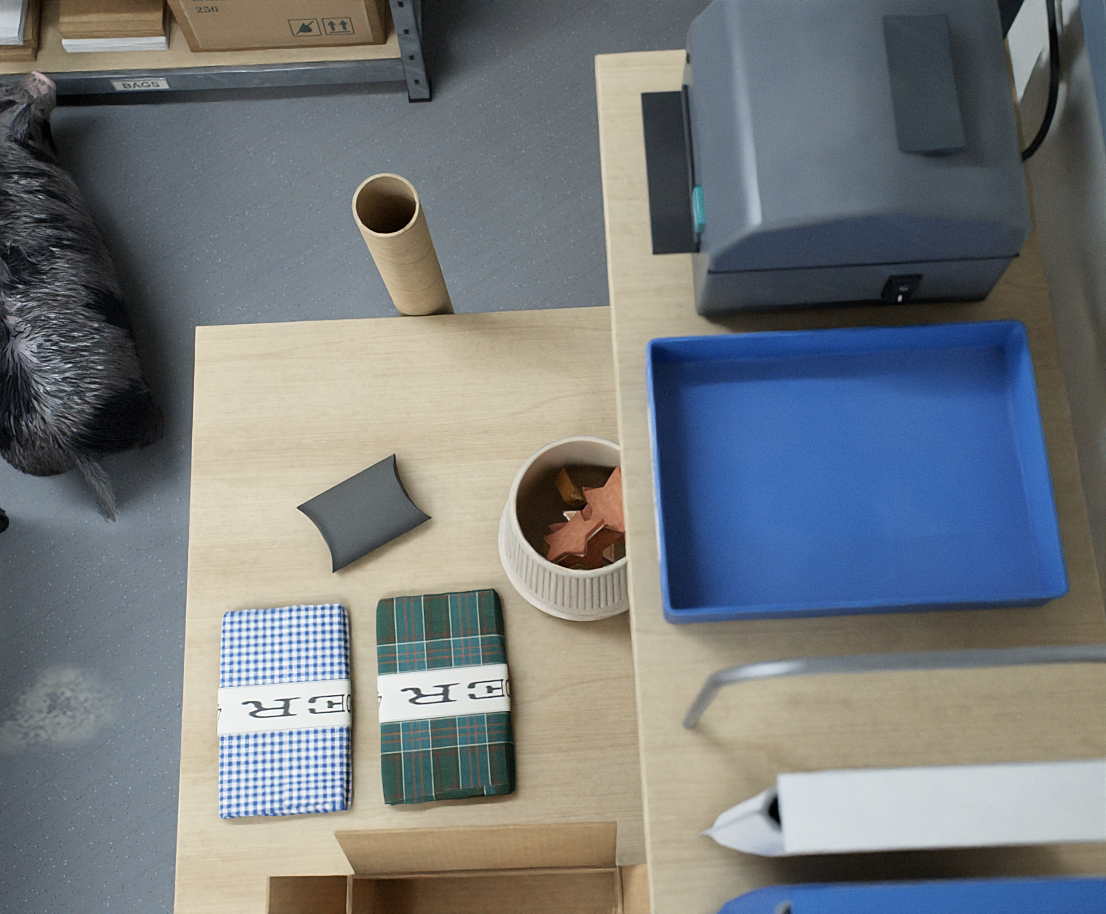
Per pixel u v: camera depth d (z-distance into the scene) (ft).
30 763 7.305
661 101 3.003
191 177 8.327
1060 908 1.859
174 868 7.133
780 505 2.903
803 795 1.907
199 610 4.601
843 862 2.699
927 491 2.907
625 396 2.995
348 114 8.440
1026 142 3.440
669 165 2.956
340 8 7.779
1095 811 1.895
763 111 2.703
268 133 8.409
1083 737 2.764
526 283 8.085
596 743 4.449
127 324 7.239
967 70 2.735
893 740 2.767
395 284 4.557
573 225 8.192
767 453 2.938
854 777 1.913
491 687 4.444
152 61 8.115
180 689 7.406
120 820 7.209
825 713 2.785
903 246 2.732
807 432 2.951
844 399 2.972
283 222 8.229
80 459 7.039
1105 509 3.057
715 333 3.036
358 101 8.466
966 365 2.990
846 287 2.908
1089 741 2.761
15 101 7.587
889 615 2.842
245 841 4.377
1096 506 3.107
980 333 2.935
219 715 4.439
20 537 7.673
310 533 4.674
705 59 2.838
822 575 2.857
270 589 4.619
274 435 4.782
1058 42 3.148
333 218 8.231
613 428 4.769
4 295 6.836
